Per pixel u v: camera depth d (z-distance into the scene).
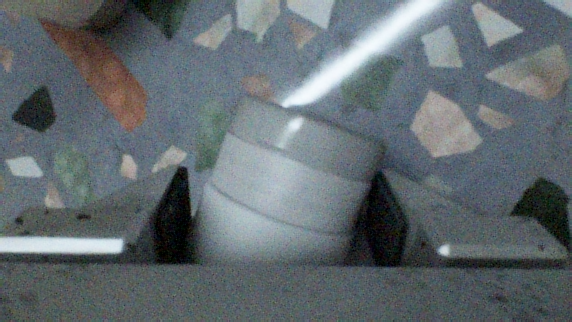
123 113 0.145
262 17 0.124
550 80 0.100
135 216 0.069
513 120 0.104
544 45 0.100
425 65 0.110
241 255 0.083
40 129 0.159
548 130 0.101
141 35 0.139
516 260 0.065
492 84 0.105
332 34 0.117
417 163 0.113
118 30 0.142
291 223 0.083
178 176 0.096
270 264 0.083
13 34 0.159
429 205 0.084
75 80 0.151
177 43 0.135
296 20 0.120
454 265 0.065
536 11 0.100
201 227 0.091
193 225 0.096
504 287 0.054
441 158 0.111
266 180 0.083
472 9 0.105
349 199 0.087
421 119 0.111
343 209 0.086
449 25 0.107
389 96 0.114
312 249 0.084
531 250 0.065
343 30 0.116
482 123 0.106
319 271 0.055
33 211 0.069
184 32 0.133
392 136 0.114
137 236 0.066
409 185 0.094
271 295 0.051
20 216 0.067
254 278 0.053
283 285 0.052
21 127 0.162
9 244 0.062
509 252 0.065
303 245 0.083
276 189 0.082
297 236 0.082
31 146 0.161
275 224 0.082
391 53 0.112
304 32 0.120
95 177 0.152
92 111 0.149
